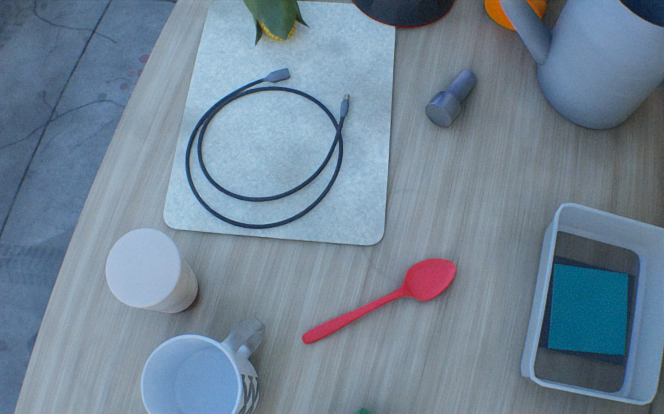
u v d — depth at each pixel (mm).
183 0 625
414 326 500
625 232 499
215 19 609
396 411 475
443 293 509
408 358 490
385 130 559
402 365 489
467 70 565
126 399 480
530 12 507
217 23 607
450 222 531
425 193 541
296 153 553
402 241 526
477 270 515
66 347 496
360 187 540
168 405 439
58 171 1539
